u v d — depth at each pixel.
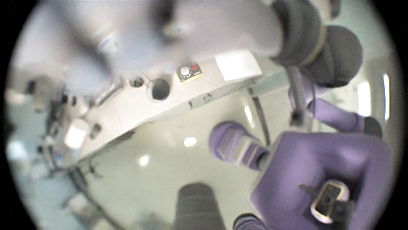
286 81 0.592
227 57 0.290
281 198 0.141
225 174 1.146
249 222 0.085
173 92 0.256
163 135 1.044
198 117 1.124
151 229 0.600
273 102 1.350
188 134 1.095
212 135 1.007
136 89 0.236
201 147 1.112
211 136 1.014
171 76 0.257
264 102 1.307
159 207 0.927
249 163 0.488
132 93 0.233
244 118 1.225
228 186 1.145
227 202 1.129
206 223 0.414
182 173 1.052
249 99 1.255
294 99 0.054
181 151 1.069
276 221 0.090
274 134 1.326
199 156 1.102
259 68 0.314
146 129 1.008
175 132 1.070
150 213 0.870
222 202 1.115
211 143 0.983
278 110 1.368
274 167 0.248
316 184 0.076
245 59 0.304
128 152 0.933
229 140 0.783
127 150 0.932
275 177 0.214
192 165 1.081
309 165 0.127
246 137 0.637
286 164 0.203
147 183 0.946
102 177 0.709
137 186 0.904
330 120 0.099
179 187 1.028
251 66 0.307
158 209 0.917
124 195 0.815
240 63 0.298
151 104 0.244
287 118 1.419
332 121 0.093
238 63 0.296
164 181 0.999
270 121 1.315
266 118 1.300
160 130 1.040
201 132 1.121
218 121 1.162
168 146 1.046
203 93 0.272
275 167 0.243
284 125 1.390
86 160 0.646
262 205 0.176
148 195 0.922
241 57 0.301
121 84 0.213
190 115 1.110
